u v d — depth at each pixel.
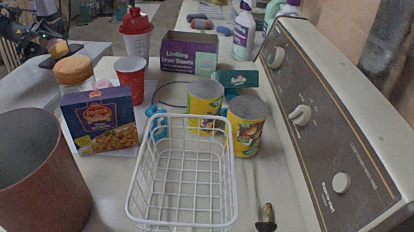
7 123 0.312
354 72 0.461
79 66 0.445
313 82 0.476
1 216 0.232
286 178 0.459
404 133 0.315
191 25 1.248
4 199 0.217
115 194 0.404
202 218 0.384
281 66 0.634
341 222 0.310
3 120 0.306
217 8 1.586
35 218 0.256
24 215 0.244
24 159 0.359
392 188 0.250
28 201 0.239
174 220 0.377
